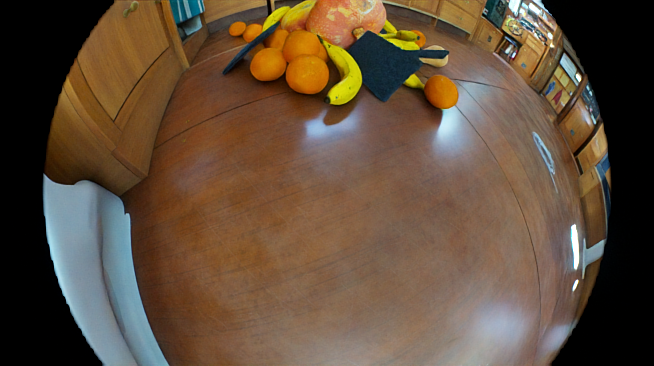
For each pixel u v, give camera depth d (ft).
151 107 0.663
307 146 0.703
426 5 2.176
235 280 0.482
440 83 0.718
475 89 1.133
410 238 0.564
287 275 0.503
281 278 0.498
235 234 0.546
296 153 0.687
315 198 0.613
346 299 0.479
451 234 0.570
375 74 0.833
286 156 0.680
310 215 0.587
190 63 1.134
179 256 0.489
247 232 0.552
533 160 0.834
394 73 0.764
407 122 0.797
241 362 0.351
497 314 0.399
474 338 0.370
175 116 0.800
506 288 0.448
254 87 0.880
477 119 0.901
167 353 0.281
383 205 0.611
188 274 0.467
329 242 0.553
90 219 0.181
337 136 0.730
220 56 1.152
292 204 0.601
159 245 0.492
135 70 0.409
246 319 0.430
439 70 1.164
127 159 0.458
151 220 0.530
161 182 0.610
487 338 0.352
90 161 0.261
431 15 2.454
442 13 2.337
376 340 0.417
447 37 2.219
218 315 0.421
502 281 0.467
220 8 1.421
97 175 0.342
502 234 0.564
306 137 0.722
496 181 0.689
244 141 0.707
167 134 0.736
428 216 0.599
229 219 0.566
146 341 0.264
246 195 0.606
